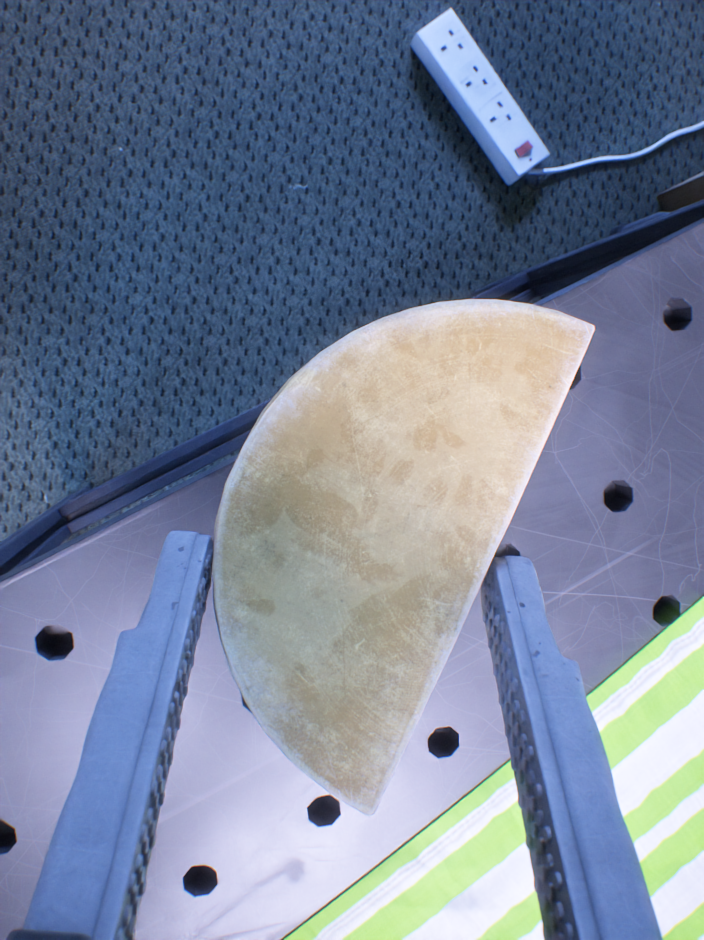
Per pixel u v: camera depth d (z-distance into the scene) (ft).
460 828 0.882
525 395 0.602
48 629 0.815
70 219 3.194
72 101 3.150
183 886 0.829
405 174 3.441
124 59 3.172
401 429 0.595
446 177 3.477
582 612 0.888
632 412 0.876
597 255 2.347
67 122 3.154
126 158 3.212
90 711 0.792
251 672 0.567
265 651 0.569
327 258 3.412
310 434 0.595
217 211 3.303
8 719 0.777
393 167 3.428
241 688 0.568
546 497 0.865
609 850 0.408
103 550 0.780
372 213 3.430
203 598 0.580
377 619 0.574
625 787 0.919
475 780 0.883
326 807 0.892
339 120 3.363
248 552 0.579
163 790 0.457
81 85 3.150
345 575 0.578
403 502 0.589
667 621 0.924
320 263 3.408
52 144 3.152
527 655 0.526
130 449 3.331
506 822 0.893
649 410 0.880
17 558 2.085
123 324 3.275
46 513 2.714
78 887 0.364
